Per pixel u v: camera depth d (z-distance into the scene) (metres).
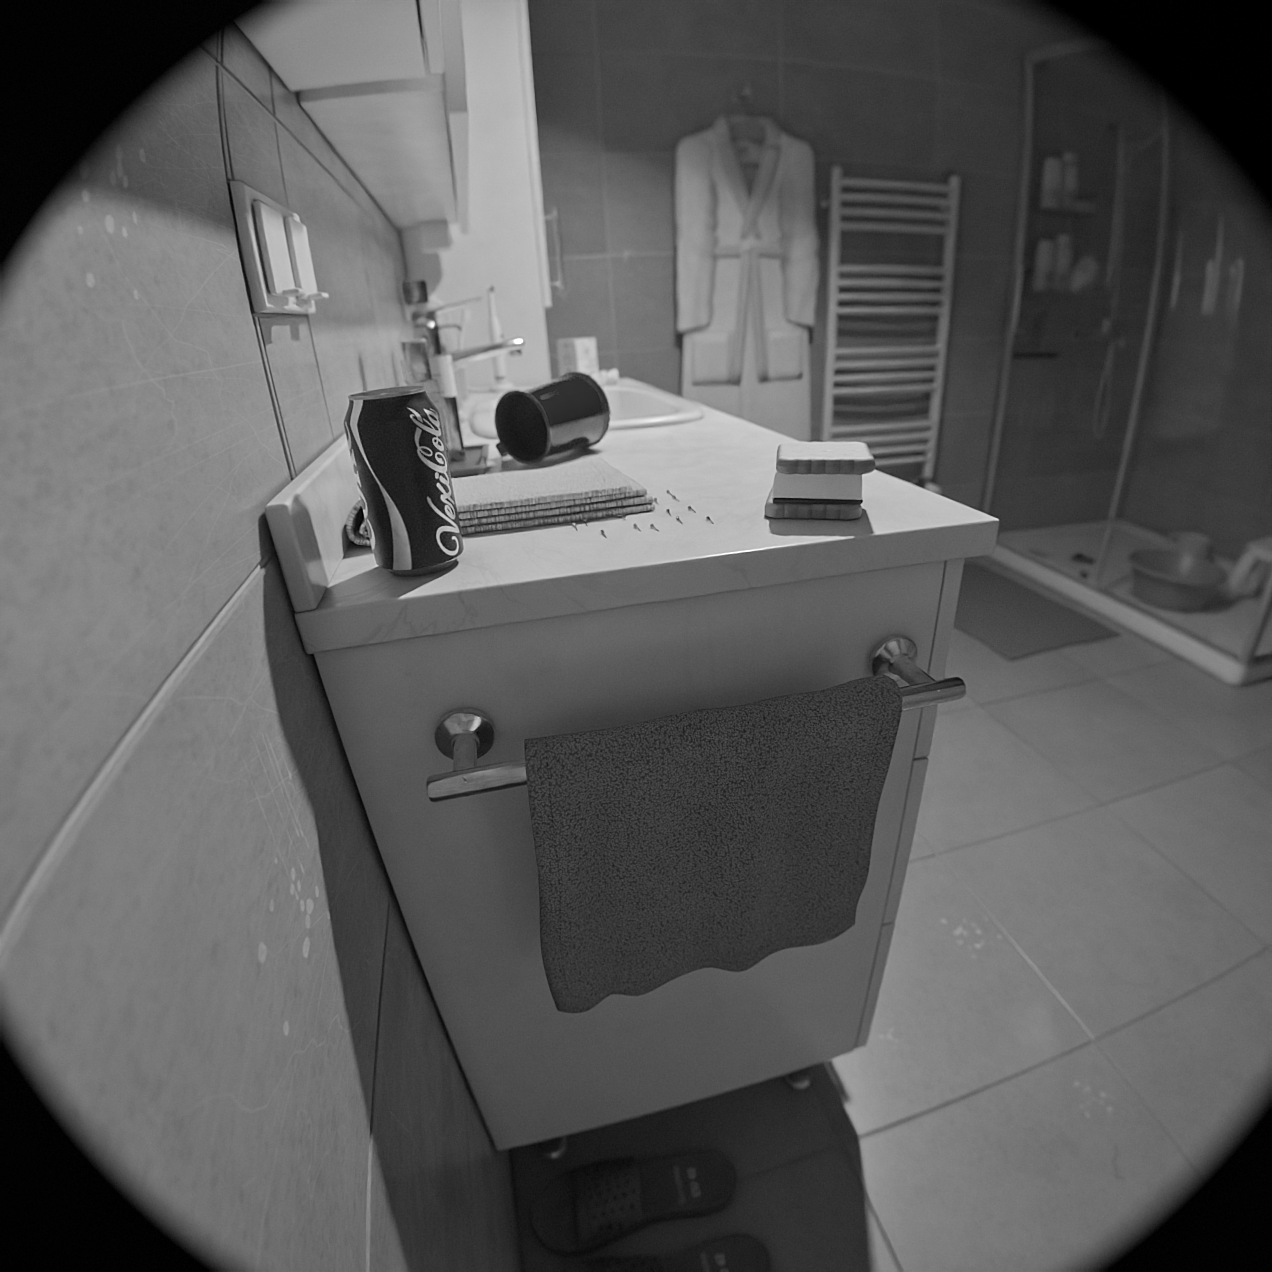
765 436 0.862
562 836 0.445
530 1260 0.738
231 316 0.356
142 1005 0.185
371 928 0.460
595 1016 0.672
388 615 0.420
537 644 0.467
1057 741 1.640
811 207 2.065
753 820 0.477
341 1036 0.354
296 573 0.394
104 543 0.211
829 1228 0.757
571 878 0.462
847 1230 0.752
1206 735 1.613
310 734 0.406
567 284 2.054
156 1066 0.183
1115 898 1.187
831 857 0.528
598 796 0.451
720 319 2.169
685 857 0.494
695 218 1.998
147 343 0.253
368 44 0.433
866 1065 0.954
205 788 0.259
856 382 2.440
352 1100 0.346
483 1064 0.666
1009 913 1.184
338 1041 0.348
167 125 0.263
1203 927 1.100
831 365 2.304
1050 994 1.026
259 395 0.396
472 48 1.307
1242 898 1.143
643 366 2.228
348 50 0.437
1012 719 1.739
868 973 0.766
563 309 2.085
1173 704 1.751
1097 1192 0.742
